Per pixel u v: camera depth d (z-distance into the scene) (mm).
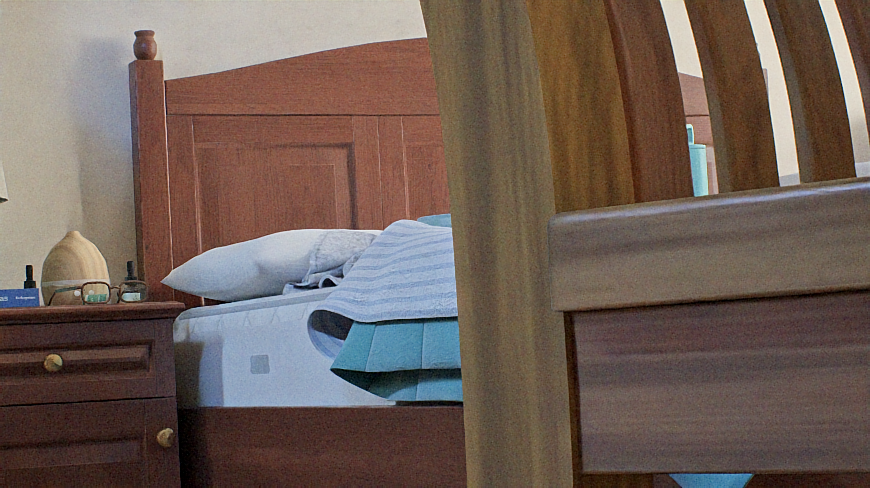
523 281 626
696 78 4458
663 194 681
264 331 3400
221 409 3489
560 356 615
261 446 3308
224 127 3993
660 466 592
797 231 545
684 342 587
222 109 3990
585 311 613
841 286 535
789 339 562
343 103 4099
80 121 3930
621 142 646
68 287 3703
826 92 767
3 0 3885
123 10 3985
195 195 3957
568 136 627
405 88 4160
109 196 3943
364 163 4112
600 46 648
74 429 3456
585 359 612
